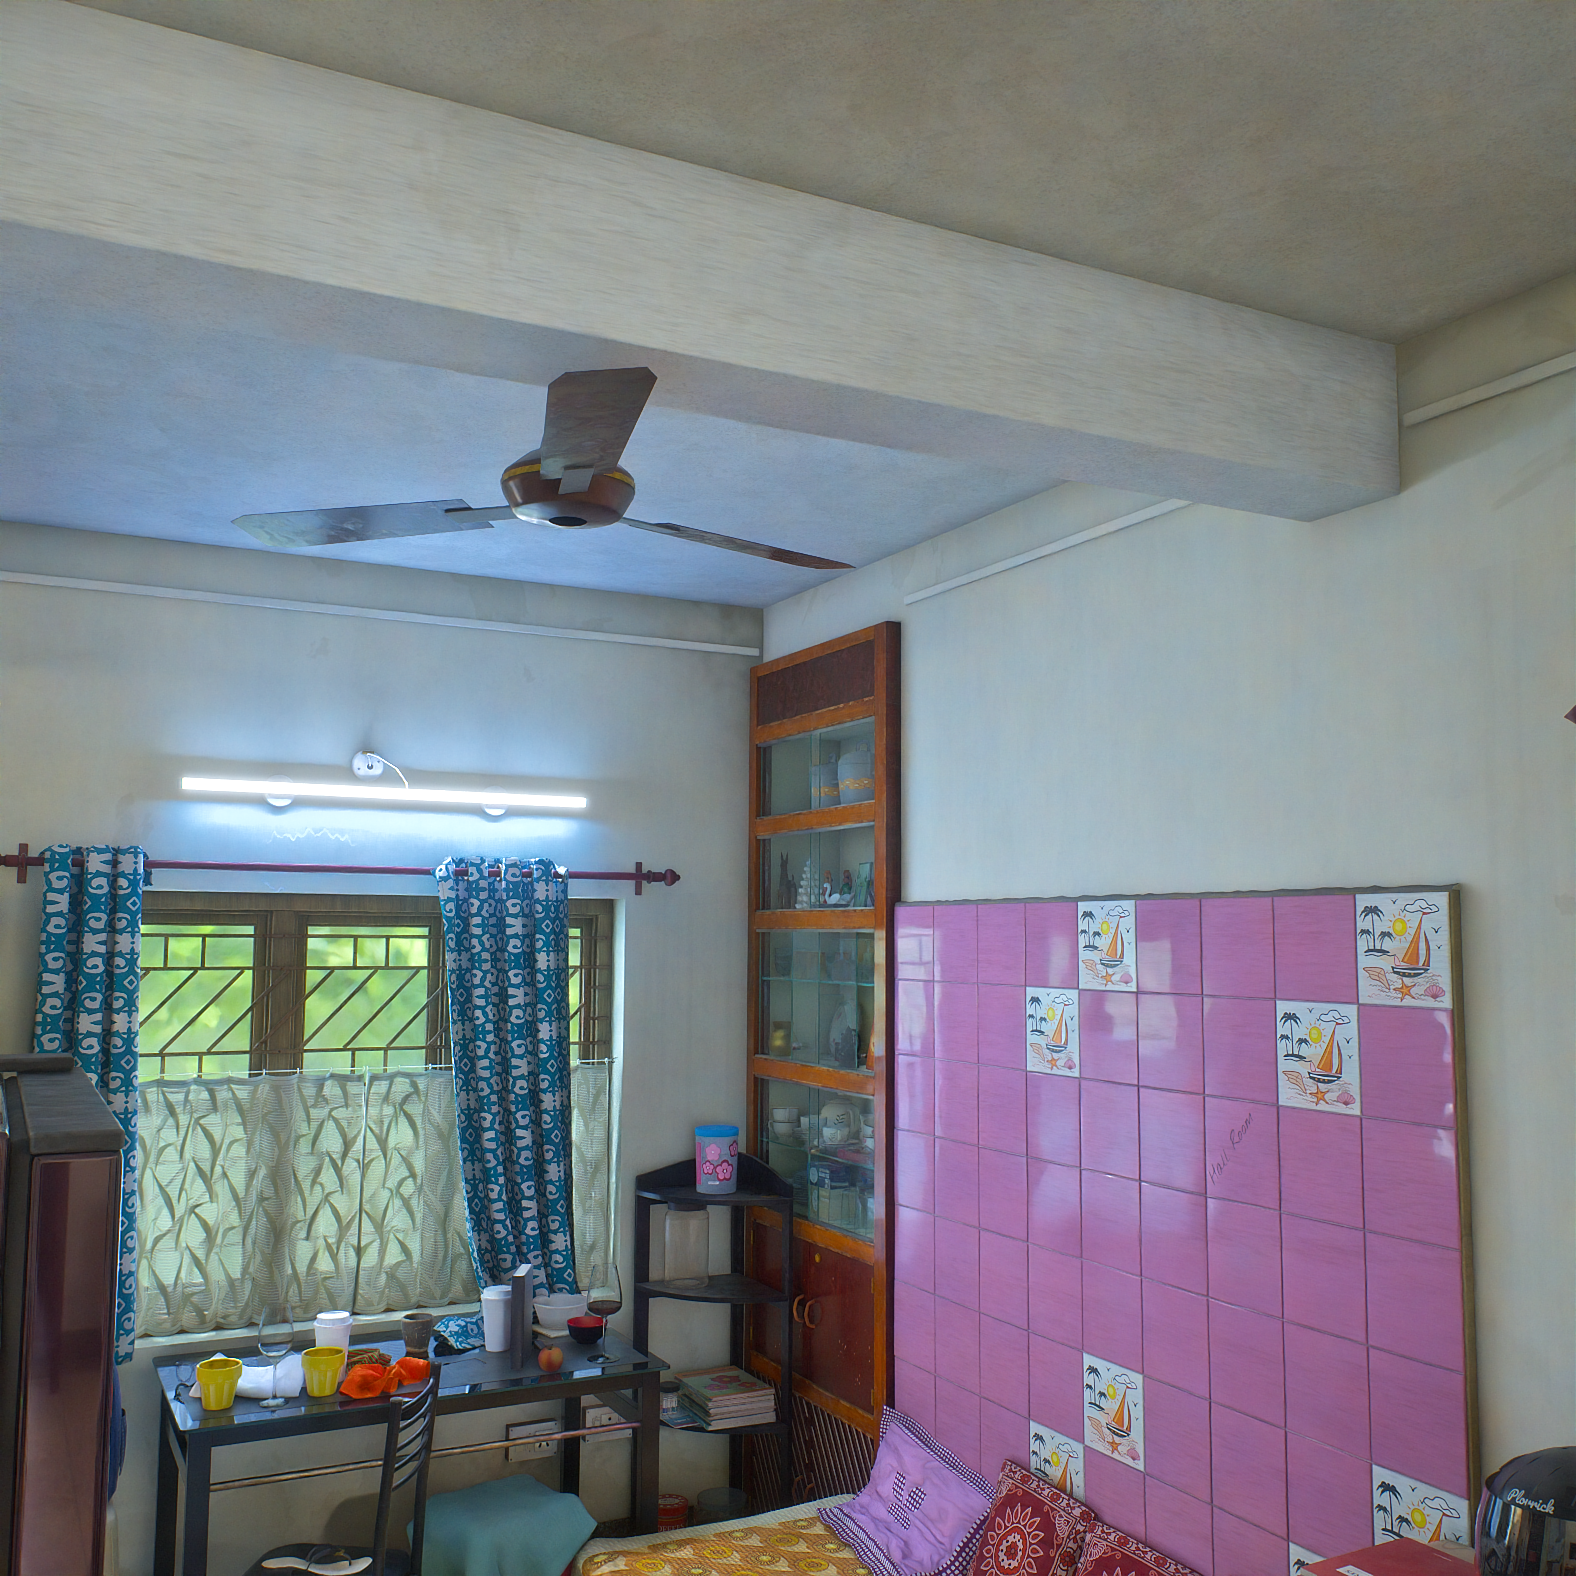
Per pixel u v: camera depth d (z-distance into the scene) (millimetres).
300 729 4349
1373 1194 2702
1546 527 2495
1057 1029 3523
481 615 4622
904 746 4235
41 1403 1111
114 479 3667
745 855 4965
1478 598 2604
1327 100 1975
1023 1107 3622
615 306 2071
